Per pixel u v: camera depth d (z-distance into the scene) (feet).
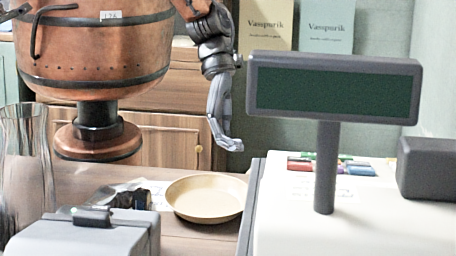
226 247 2.781
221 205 3.137
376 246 1.738
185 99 7.587
